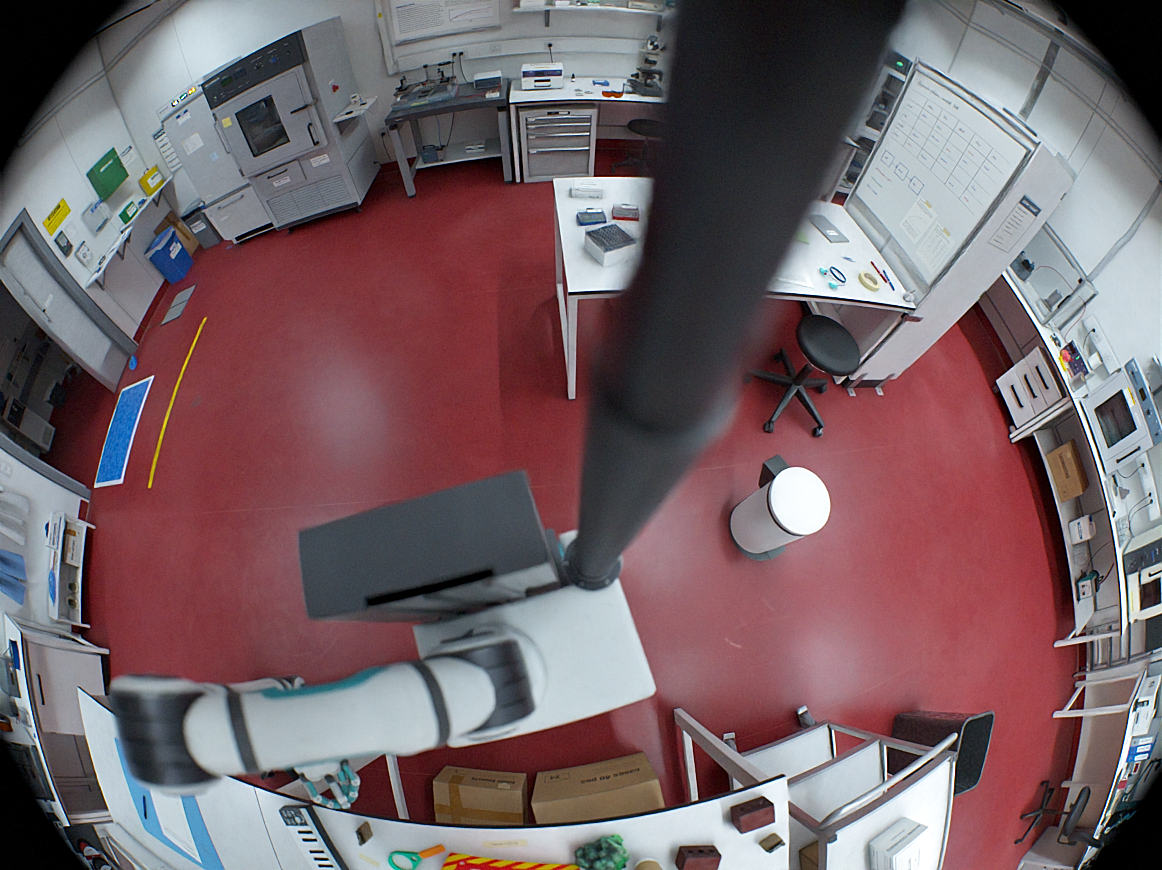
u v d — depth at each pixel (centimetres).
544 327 208.9
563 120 224.2
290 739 20.1
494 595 49.5
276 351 199.2
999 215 76.7
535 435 183.3
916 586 159.0
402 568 33.9
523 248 235.8
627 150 304.9
